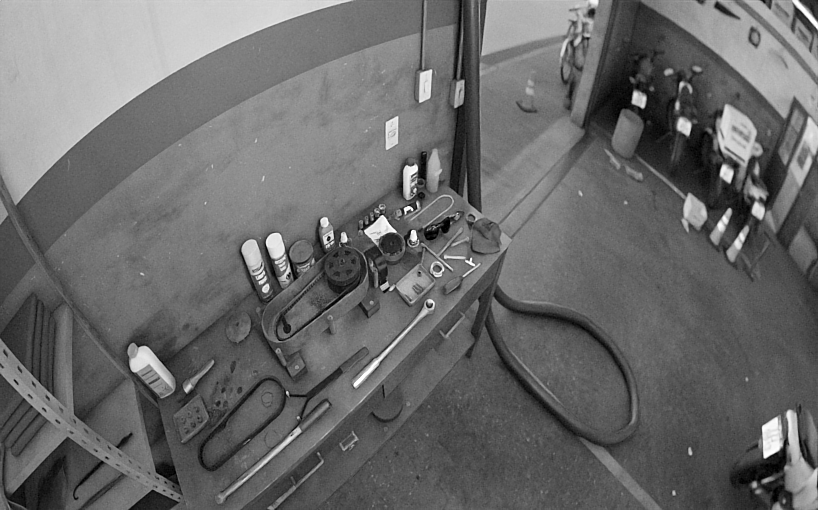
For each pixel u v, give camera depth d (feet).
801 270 8.071
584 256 8.401
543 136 12.219
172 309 3.080
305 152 3.630
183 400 3.006
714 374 5.824
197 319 3.432
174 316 3.136
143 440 2.433
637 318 7.121
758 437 4.294
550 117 13.336
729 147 8.087
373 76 3.809
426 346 4.016
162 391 2.905
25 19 0.732
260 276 3.566
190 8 1.931
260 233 3.666
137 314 2.705
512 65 17.034
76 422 1.373
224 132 2.751
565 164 11.090
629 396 5.891
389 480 5.190
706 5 9.495
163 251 2.728
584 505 4.674
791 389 4.622
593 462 5.151
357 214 4.857
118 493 2.003
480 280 4.369
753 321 6.635
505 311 7.344
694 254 8.569
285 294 3.596
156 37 1.820
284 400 3.130
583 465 5.146
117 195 2.094
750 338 6.262
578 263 8.243
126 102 1.848
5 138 0.909
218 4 2.102
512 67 16.820
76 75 1.361
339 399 3.215
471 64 4.074
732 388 5.437
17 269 1.298
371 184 4.770
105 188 1.966
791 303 6.828
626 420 5.570
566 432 5.591
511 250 8.475
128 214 2.257
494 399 6.104
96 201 1.926
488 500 4.945
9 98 0.841
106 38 1.461
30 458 0.937
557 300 7.519
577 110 12.847
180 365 3.256
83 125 1.581
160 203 2.506
